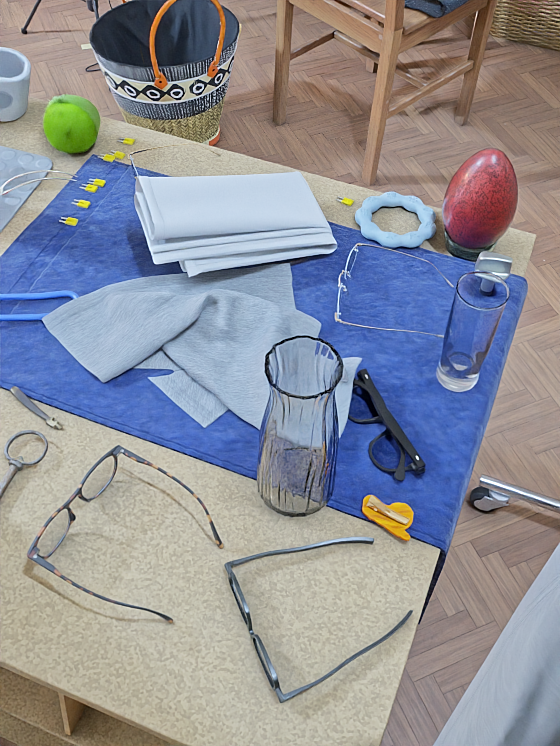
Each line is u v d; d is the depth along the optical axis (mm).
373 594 773
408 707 1428
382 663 734
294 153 2351
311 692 717
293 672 728
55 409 896
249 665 731
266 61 2633
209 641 743
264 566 788
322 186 1128
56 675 723
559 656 351
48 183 1123
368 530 813
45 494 832
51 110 1111
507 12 2649
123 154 1160
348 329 966
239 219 980
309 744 692
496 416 1805
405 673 1464
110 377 906
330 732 698
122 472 849
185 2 2262
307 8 2098
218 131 2366
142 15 2268
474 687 553
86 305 974
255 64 2622
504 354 952
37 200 1102
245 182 1028
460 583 1568
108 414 888
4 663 730
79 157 1158
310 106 2490
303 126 2429
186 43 2340
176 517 818
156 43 2325
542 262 2098
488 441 1766
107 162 1144
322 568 788
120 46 2271
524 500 1573
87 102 1130
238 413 877
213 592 772
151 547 798
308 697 715
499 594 1556
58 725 1017
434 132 2421
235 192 1016
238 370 911
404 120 2454
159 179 986
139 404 896
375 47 1994
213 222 966
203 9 2260
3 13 2785
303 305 987
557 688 367
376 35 1970
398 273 1023
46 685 732
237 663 732
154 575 781
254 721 702
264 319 942
